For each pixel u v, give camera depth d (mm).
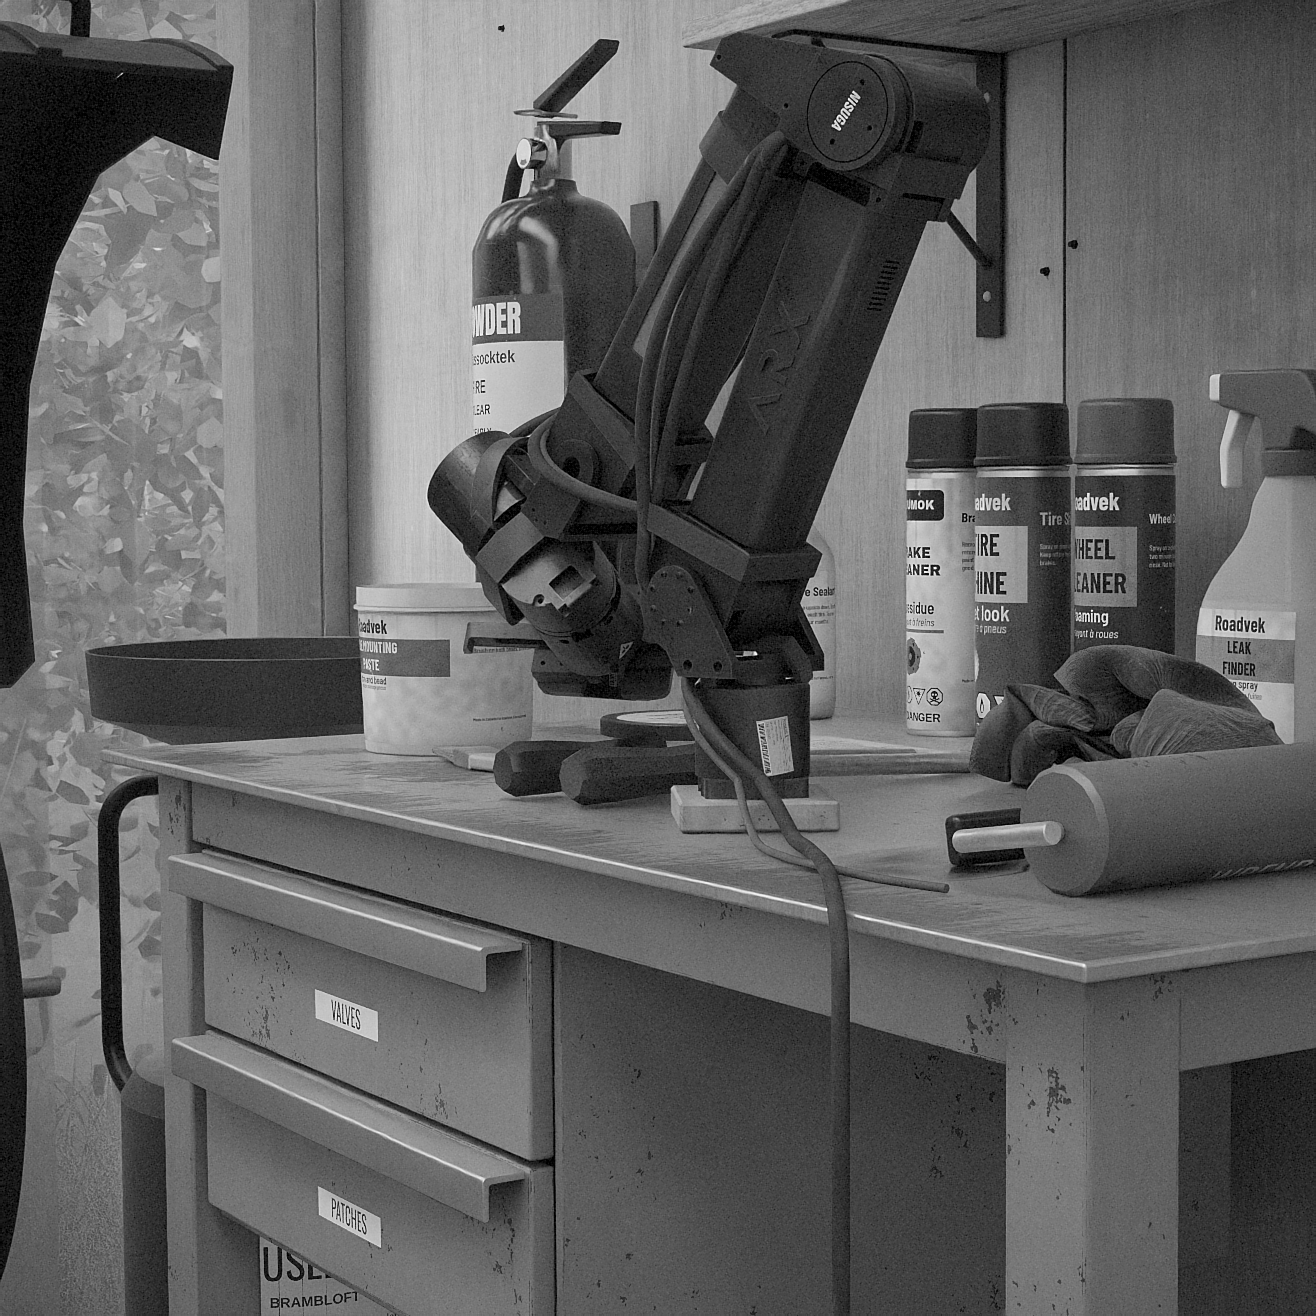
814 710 1973
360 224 2798
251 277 2828
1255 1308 1736
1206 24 1726
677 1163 1403
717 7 2209
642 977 1385
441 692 1706
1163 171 1766
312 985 1584
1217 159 1723
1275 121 1678
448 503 1440
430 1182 1405
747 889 1123
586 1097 1369
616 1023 1377
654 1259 1398
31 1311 3010
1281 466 1519
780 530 1321
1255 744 1382
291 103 2841
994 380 1924
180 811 1735
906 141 1233
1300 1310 1701
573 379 1372
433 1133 1452
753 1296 1436
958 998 1054
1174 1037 1007
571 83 2222
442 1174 1392
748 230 1304
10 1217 1992
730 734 1320
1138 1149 1000
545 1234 1371
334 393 2835
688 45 1860
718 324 1335
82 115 2266
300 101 2842
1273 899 1085
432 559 2689
